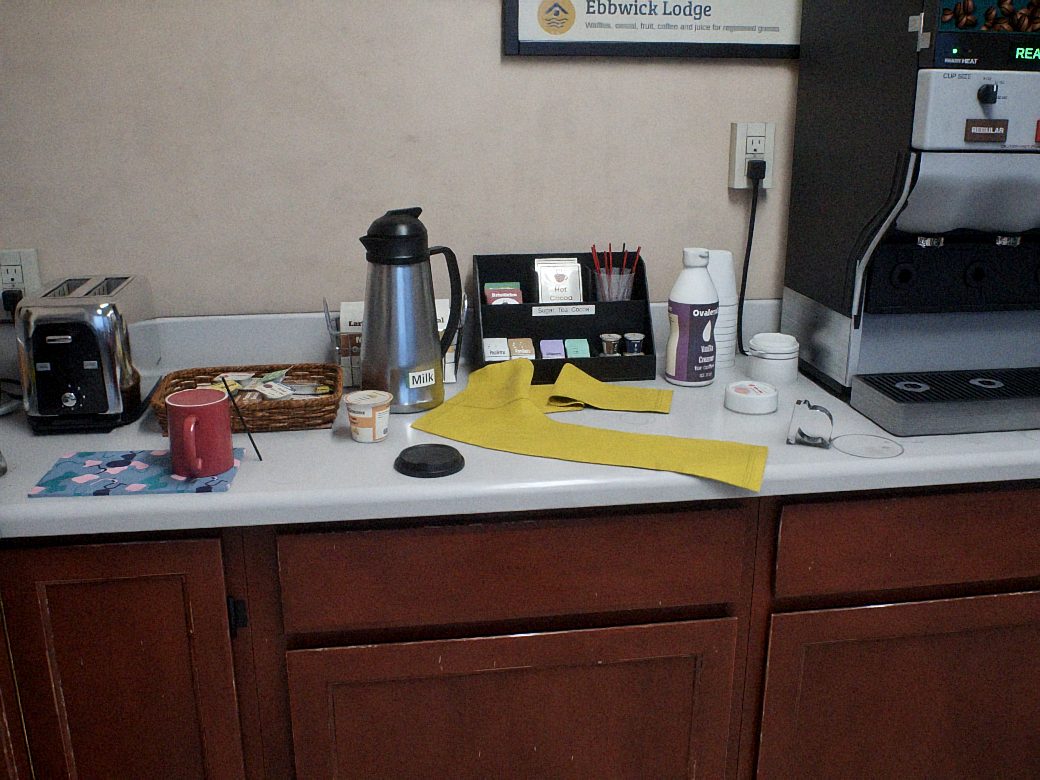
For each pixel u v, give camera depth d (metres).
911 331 1.622
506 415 1.540
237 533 1.312
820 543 1.422
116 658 1.324
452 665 1.391
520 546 1.354
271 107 1.700
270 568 1.333
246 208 1.742
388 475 1.326
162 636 1.325
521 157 1.786
